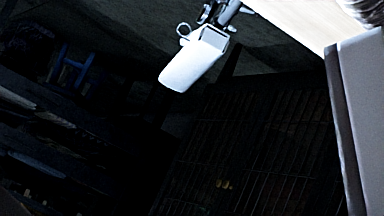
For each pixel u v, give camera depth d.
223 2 1.046
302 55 2.936
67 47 4.358
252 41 3.026
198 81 3.946
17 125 5.108
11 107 3.687
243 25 2.900
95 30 3.860
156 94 4.647
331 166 2.146
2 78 3.250
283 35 2.822
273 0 0.451
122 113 5.703
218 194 2.586
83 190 3.779
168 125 4.902
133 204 4.325
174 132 4.774
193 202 2.709
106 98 5.451
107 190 3.496
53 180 3.704
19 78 3.288
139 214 4.365
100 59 4.406
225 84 2.954
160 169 4.415
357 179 0.064
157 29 3.405
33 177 3.672
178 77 1.135
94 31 3.886
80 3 3.529
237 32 3.001
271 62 3.169
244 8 1.108
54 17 3.960
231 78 2.992
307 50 2.863
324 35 0.468
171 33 3.374
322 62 2.915
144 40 3.657
